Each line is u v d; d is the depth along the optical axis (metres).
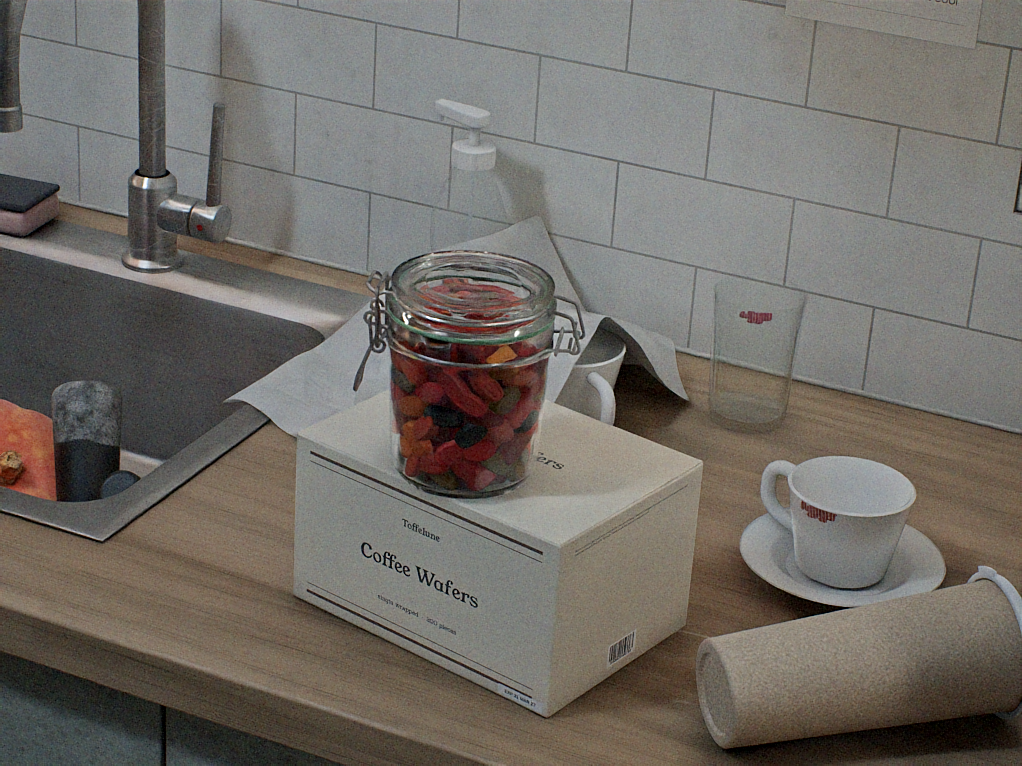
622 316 1.900
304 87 1.951
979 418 1.794
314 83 1.946
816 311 1.822
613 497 1.387
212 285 1.944
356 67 1.922
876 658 1.342
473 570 1.381
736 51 1.770
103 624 1.447
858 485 1.571
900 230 1.766
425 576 1.409
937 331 1.783
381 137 1.937
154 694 1.433
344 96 1.937
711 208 1.828
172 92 2.012
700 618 1.498
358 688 1.398
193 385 1.949
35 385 2.023
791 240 1.808
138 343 1.961
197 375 1.945
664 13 1.784
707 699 1.374
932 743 1.382
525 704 1.388
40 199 2.022
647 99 1.817
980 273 1.751
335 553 1.454
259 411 1.730
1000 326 1.759
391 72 1.909
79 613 1.457
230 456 1.666
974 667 1.353
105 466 1.705
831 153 1.767
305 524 1.464
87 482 1.697
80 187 2.095
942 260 1.760
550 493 1.387
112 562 1.518
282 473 1.647
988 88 1.695
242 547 1.546
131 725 1.480
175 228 1.940
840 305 1.811
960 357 1.783
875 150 1.751
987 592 1.378
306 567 1.476
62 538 1.543
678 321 1.879
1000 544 1.616
